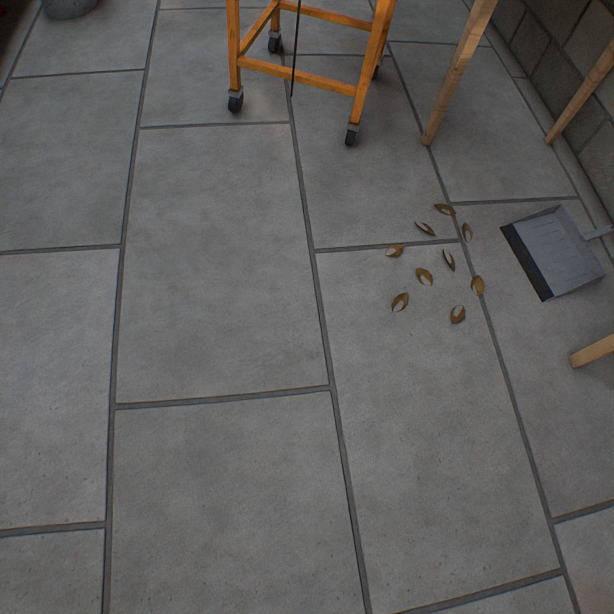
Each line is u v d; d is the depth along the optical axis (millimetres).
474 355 995
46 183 1116
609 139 1245
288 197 1181
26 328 902
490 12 949
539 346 1024
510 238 1189
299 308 1013
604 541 792
